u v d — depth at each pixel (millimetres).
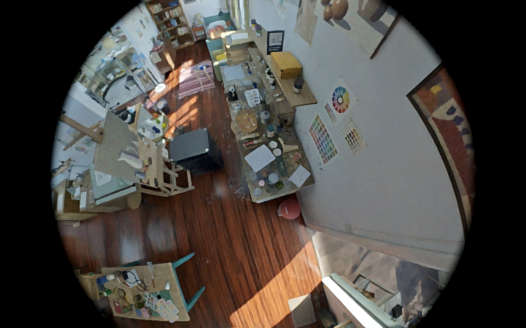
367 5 267
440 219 300
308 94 950
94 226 1974
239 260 1970
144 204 1988
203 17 2919
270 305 1770
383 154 536
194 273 1886
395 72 339
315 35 641
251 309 1746
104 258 1810
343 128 766
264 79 1466
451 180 239
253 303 1777
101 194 1412
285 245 2040
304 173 1409
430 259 321
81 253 1761
